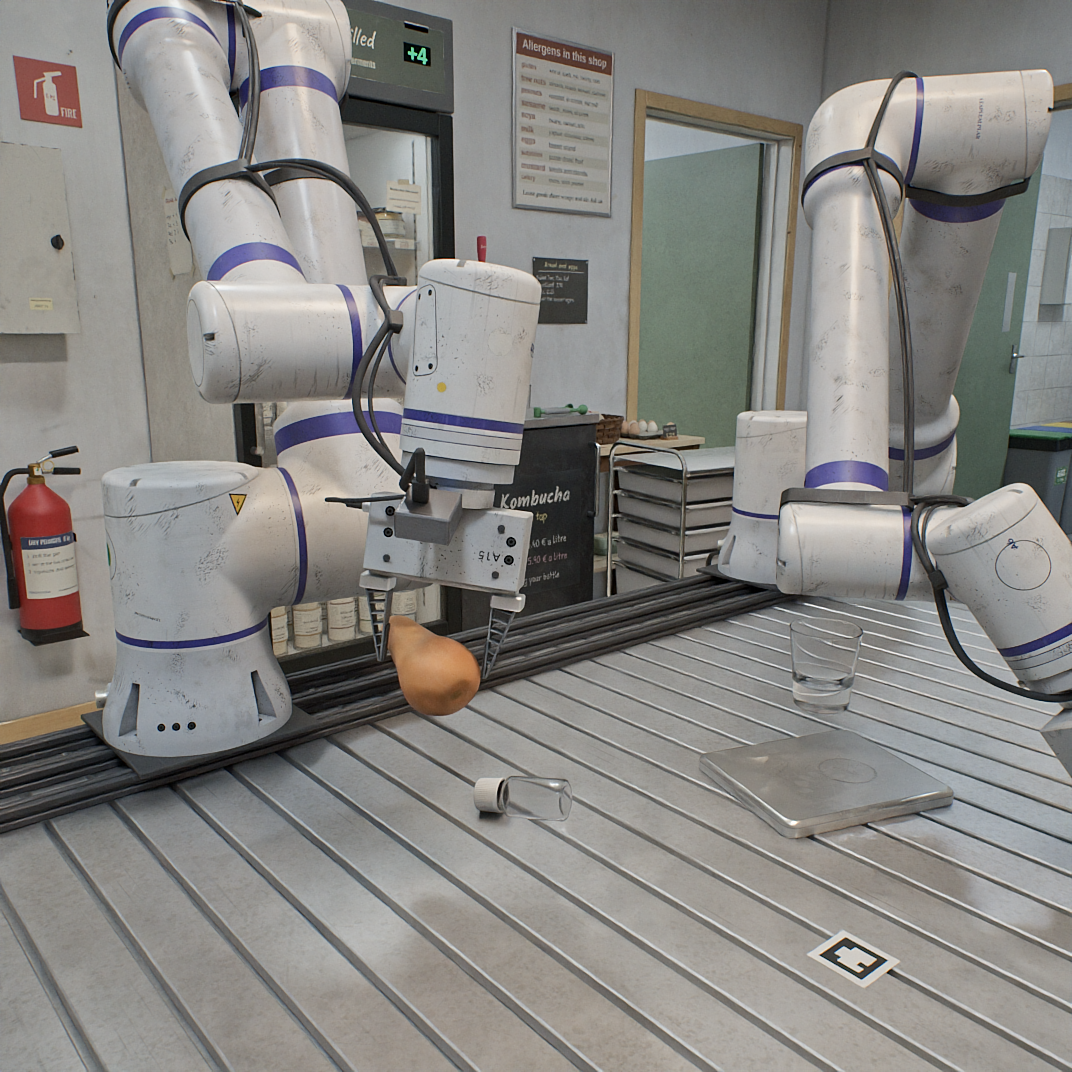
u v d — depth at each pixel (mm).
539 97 3637
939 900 809
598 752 1080
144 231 2700
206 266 862
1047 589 832
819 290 1133
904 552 969
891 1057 638
